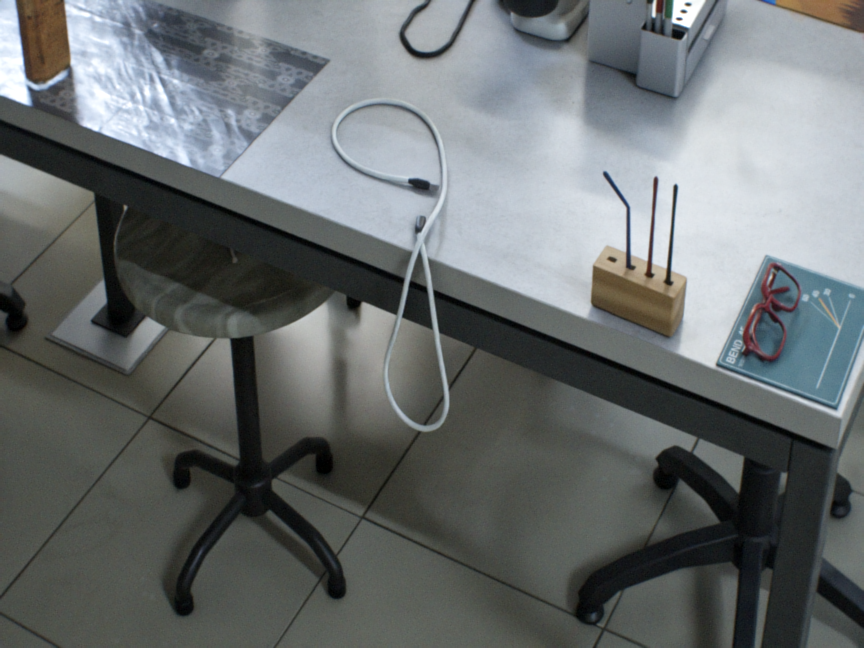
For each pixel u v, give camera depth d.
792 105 2.166
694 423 1.846
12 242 3.286
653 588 2.635
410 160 2.072
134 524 2.735
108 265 3.037
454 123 2.131
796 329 1.833
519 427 2.902
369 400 2.953
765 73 2.222
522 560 2.679
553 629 2.574
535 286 1.893
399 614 2.597
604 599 2.559
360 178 2.044
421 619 2.590
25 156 2.229
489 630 2.574
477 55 2.250
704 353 1.809
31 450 2.859
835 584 2.483
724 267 1.918
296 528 2.610
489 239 1.956
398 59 2.243
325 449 2.792
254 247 2.079
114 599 2.617
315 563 2.674
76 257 3.250
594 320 1.850
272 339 3.072
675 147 2.093
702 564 2.544
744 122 2.136
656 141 2.103
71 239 3.293
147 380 2.990
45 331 3.089
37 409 2.934
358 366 3.018
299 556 2.685
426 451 2.860
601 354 1.864
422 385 2.981
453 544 2.704
